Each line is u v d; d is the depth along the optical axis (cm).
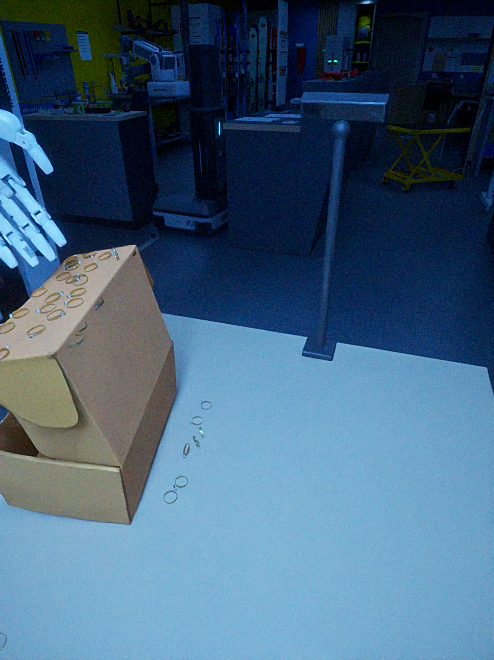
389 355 81.7
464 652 40.1
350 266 287.8
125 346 49.5
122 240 333.6
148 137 343.8
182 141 739.0
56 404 39.1
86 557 48.7
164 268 287.7
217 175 321.0
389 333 217.7
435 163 573.5
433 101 858.7
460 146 690.2
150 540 50.5
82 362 40.6
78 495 48.7
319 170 267.1
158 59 275.3
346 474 58.4
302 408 69.6
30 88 427.4
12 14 392.5
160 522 52.5
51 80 450.6
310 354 80.8
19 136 40.9
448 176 447.5
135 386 51.1
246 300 248.6
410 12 794.9
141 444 53.2
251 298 250.6
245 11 613.8
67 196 356.6
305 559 48.4
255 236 306.7
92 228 358.7
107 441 43.6
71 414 39.3
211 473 58.8
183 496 55.7
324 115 60.2
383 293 254.6
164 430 65.7
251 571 47.3
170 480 57.8
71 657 40.1
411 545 49.6
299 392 72.9
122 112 329.2
